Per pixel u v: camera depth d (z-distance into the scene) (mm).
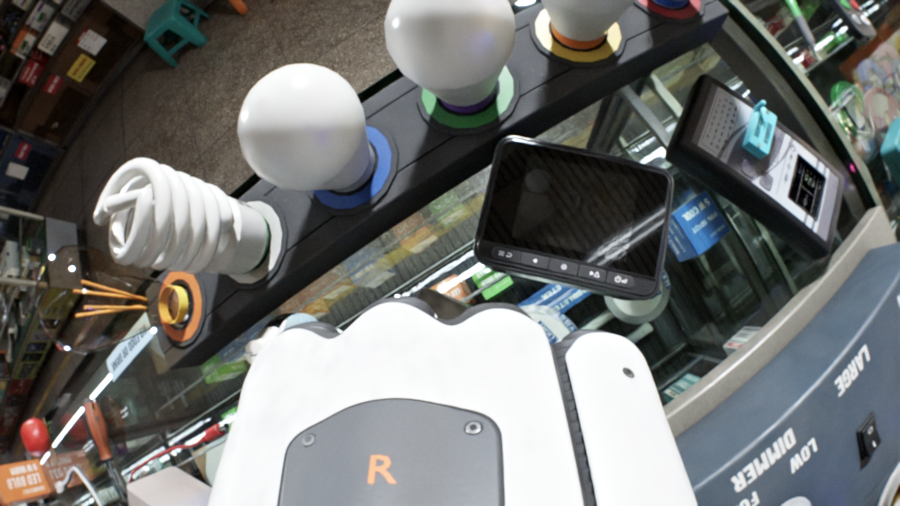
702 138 187
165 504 189
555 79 196
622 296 181
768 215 182
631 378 53
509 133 204
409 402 51
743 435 132
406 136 207
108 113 1770
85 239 1653
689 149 189
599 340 61
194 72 1585
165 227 129
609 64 191
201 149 1482
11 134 1302
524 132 213
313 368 62
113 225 131
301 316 122
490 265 192
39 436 270
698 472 133
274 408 53
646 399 50
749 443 124
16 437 1889
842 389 113
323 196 210
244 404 55
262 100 129
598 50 191
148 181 139
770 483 116
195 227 148
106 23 1393
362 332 67
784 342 170
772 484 116
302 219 214
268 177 148
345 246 223
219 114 1487
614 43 190
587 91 203
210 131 1485
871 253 152
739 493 119
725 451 132
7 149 1333
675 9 186
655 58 202
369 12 1398
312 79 135
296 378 59
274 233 214
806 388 122
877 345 110
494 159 196
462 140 201
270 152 136
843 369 114
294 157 139
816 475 110
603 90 212
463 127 200
